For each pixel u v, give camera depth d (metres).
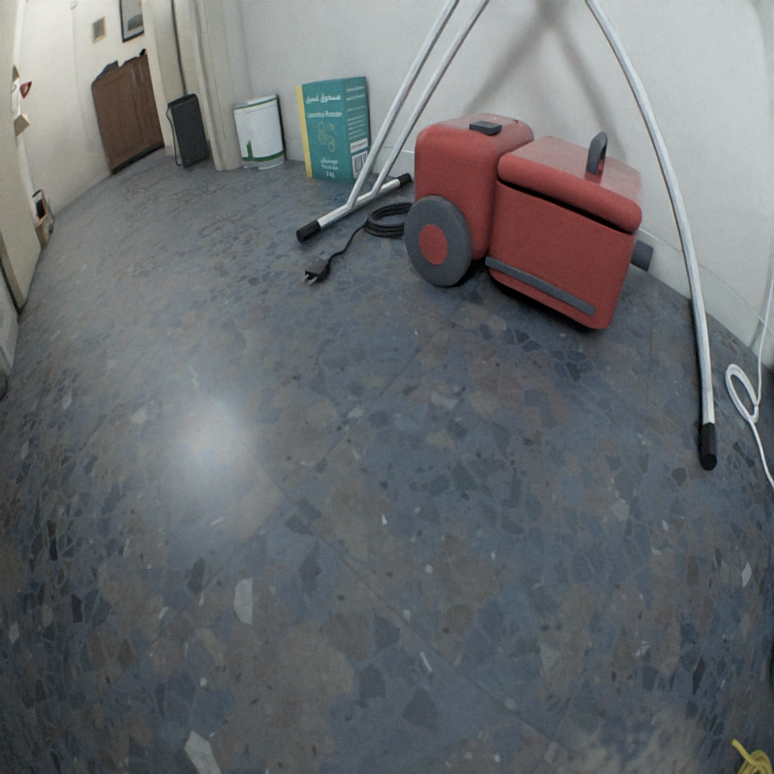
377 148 0.587
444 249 0.472
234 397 0.405
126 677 0.196
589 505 0.277
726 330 0.417
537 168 0.346
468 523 0.285
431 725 0.187
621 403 0.347
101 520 0.297
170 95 1.723
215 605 0.249
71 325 0.598
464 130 0.406
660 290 0.500
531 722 0.175
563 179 0.328
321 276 0.552
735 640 0.125
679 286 0.489
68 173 2.185
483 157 0.391
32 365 0.522
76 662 0.188
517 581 0.247
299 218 0.756
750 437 0.267
